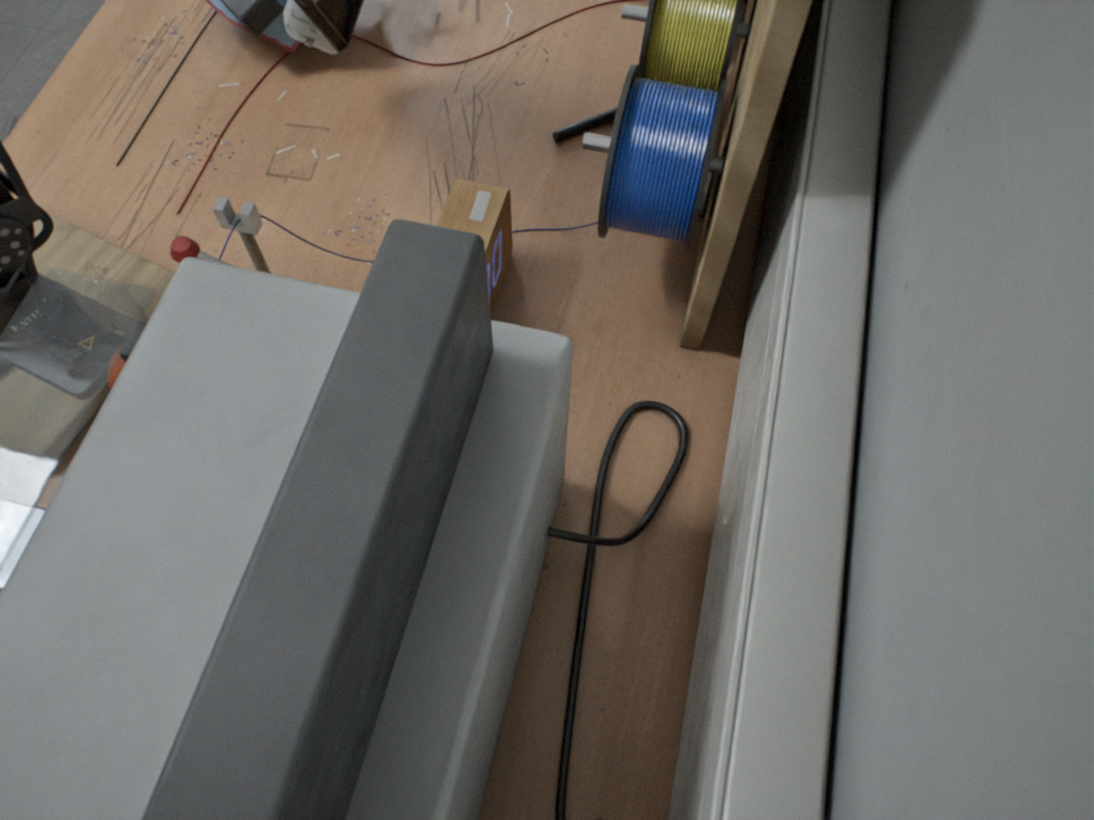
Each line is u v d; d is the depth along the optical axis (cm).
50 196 79.3
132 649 39.6
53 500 43.1
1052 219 29.1
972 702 27.2
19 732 37.9
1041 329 28.1
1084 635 21.9
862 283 51.2
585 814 55.5
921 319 41.0
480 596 40.8
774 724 39.6
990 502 29.1
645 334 72.5
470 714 38.6
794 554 43.4
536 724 58.0
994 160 35.8
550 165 81.3
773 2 43.3
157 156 81.6
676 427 68.5
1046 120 31.4
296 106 84.8
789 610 42.1
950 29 47.1
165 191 79.6
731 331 72.7
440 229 38.5
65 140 82.5
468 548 41.9
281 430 44.9
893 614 36.1
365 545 31.6
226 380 46.3
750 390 56.1
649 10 66.3
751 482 47.1
